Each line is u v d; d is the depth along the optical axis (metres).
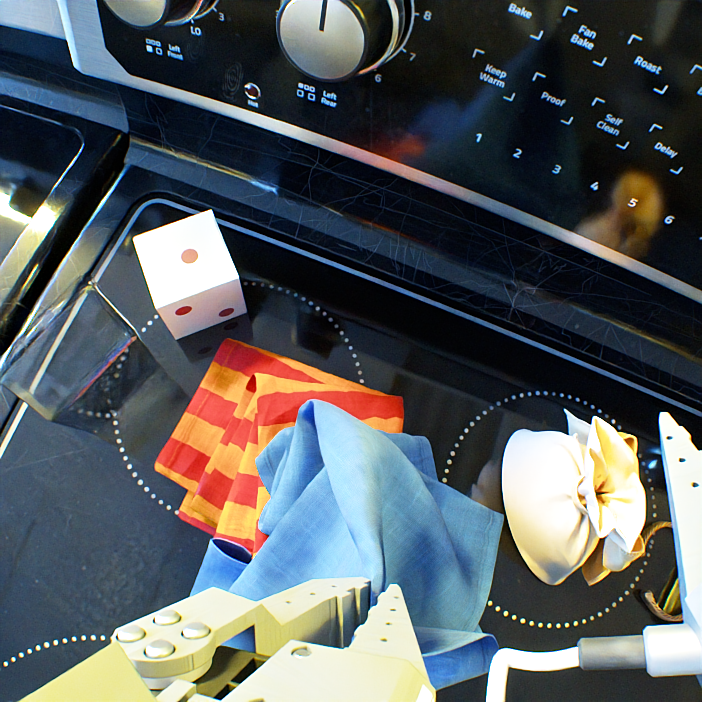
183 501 0.305
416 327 0.357
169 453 0.310
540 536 0.282
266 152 0.344
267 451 0.295
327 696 0.090
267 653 0.123
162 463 0.307
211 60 0.246
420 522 0.275
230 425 0.311
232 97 0.263
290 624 0.133
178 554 0.298
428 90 0.225
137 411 0.322
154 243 0.303
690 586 0.102
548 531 0.275
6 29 0.343
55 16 0.277
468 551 0.312
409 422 0.336
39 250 0.348
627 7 0.166
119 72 0.271
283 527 0.271
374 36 0.187
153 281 0.295
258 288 0.356
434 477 0.323
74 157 0.376
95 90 0.376
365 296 0.361
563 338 0.364
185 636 0.104
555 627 0.304
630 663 0.104
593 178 0.231
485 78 0.210
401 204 0.344
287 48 0.196
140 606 0.287
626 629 0.307
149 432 0.319
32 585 0.283
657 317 0.343
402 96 0.231
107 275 0.348
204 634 0.105
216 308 0.324
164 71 0.261
